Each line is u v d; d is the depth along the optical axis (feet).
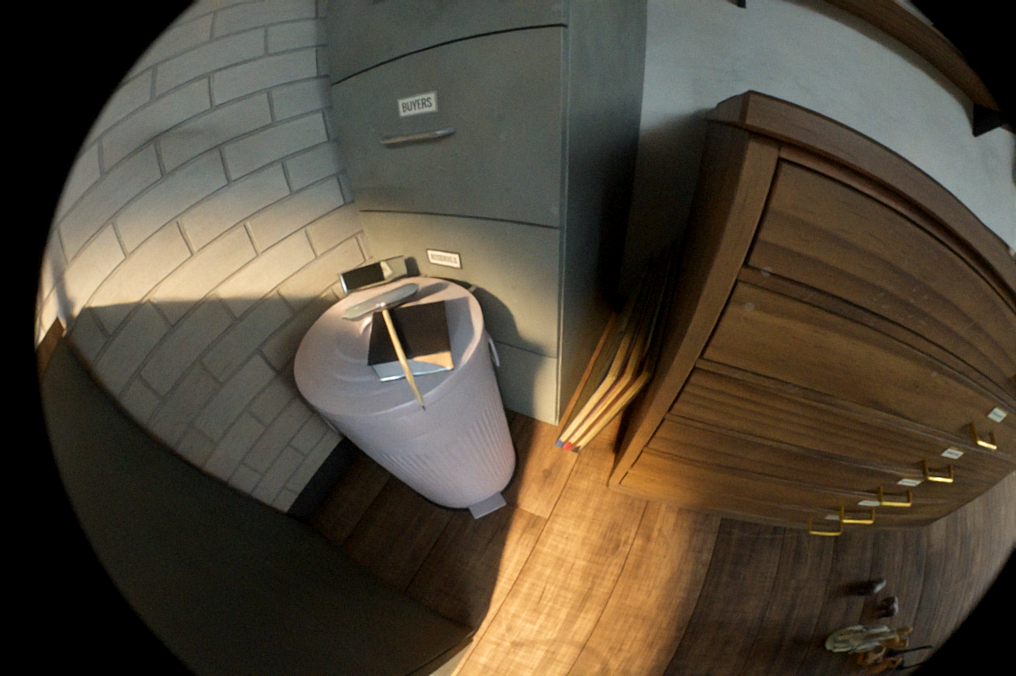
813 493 1.337
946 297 0.404
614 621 1.642
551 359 2.202
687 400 1.182
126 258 0.460
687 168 2.640
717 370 1.010
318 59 0.967
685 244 2.333
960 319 0.392
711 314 0.864
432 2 0.657
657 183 2.892
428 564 1.981
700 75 1.857
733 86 1.805
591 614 1.704
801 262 0.632
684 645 1.378
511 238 1.585
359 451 2.736
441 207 1.590
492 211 1.500
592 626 1.618
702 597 1.713
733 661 1.126
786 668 0.846
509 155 1.236
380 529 2.163
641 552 2.104
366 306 1.227
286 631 0.401
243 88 0.664
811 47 1.058
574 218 1.561
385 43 0.862
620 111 1.696
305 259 1.736
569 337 2.296
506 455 2.287
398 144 1.351
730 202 0.634
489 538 2.212
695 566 1.949
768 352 0.867
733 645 1.267
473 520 2.327
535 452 2.848
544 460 2.787
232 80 0.552
